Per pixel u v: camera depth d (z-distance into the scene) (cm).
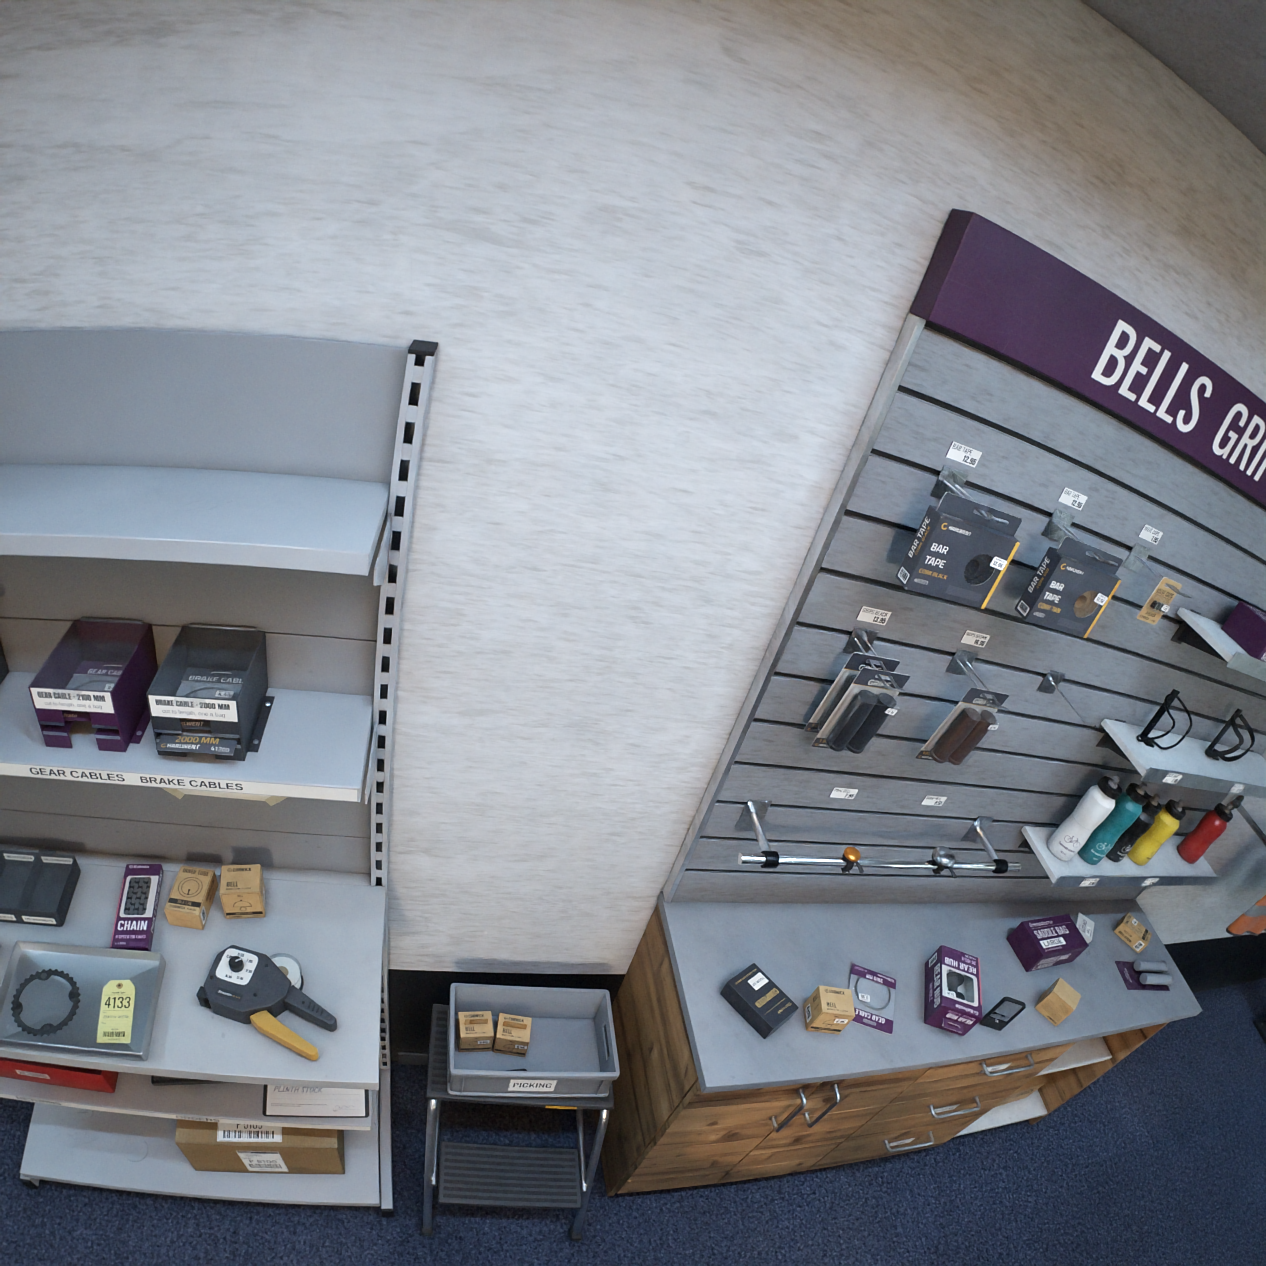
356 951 125.6
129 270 62.2
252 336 70.4
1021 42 59.3
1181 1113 262.0
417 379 77.1
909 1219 205.4
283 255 67.1
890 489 102.2
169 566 87.7
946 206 75.6
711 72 61.3
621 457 95.7
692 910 162.4
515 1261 169.4
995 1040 157.9
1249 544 119.4
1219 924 263.2
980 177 72.8
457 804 135.0
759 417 94.8
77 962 103.6
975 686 133.9
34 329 62.5
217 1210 152.8
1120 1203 223.8
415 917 155.8
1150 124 66.5
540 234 72.6
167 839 121.9
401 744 122.8
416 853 142.0
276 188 61.3
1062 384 93.9
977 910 188.8
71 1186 140.7
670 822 149.4
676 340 85.3
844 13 56.9
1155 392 92.0
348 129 58.7
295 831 127.2
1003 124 67.5
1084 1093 258.7
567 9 53.8
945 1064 152.6
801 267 80.3
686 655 121.6
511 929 164.8
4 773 80.4
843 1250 193.6
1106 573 105.3
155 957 109.1
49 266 58.1
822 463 101.2
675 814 148.1
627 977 184.2
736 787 140.9
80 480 71.1
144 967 108.1
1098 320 83.2
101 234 58.0
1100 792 152.3
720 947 157.1
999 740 146.0
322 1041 111.5
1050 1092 235.7
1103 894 206.3
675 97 63.1
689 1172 178.4
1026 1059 172.0
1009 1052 158.3
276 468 82.8
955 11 56.6
